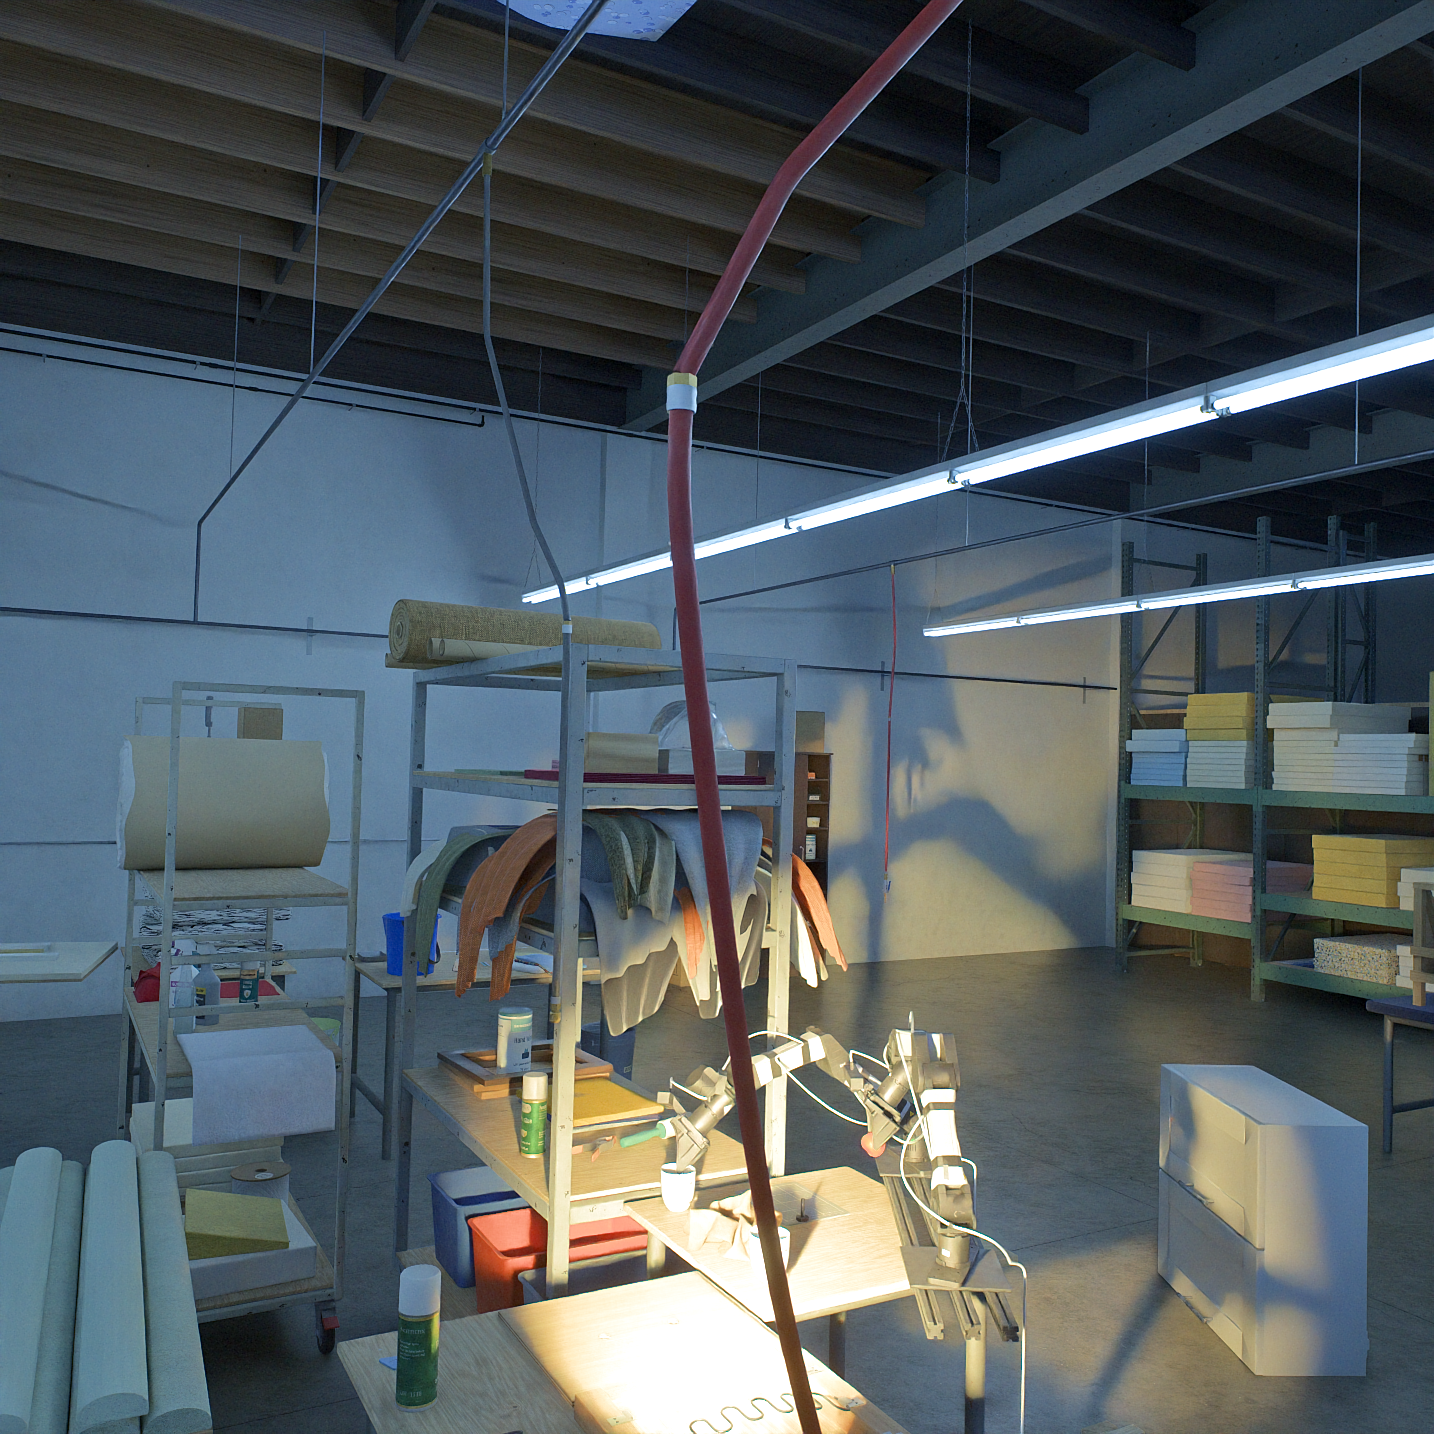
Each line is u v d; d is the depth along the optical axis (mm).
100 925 8395
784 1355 989
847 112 837
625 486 10230
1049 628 12674
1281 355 9285
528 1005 9095
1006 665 12383
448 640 3409
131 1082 6187
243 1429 3343
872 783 11556
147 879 4098
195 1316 2231
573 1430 1917
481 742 9719
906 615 11780
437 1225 3955
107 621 8444
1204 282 7980
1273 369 3630
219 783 4352
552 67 2742
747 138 6314
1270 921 10311
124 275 8212
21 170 6862
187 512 8702
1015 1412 3539
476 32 5606
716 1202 2721
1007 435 11208
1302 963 10024
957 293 8548
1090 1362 3850
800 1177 3112
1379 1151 6102
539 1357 2121
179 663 8661
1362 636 15202
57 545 8304
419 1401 1960
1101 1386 3702
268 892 3790
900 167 6766
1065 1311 4207
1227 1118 4026
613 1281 3397
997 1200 5267
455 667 3716
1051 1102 6836
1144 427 4058
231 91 5678
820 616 11300
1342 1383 3760
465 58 5592
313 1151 5667
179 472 8680
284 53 5795
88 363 8254
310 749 4615
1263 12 4987
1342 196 6731
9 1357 1953
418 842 4096
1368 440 10842
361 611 9281
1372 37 4527
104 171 6515
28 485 8226
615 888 2918
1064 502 12799
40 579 8252
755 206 7045
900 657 11738
